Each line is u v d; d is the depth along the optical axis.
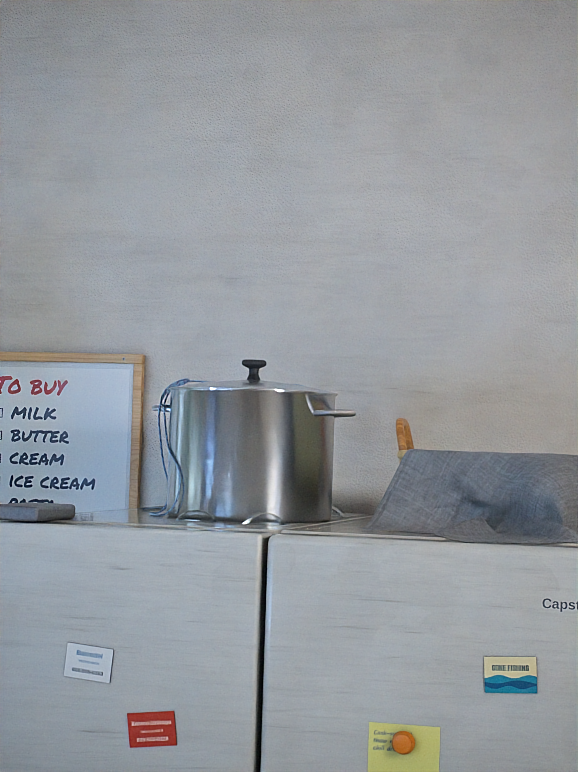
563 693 2.087
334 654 2.160
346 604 2.158
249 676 2.186
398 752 2.120
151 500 3.044
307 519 2.510
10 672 2.268
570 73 2.887
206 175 3.041
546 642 2.094
